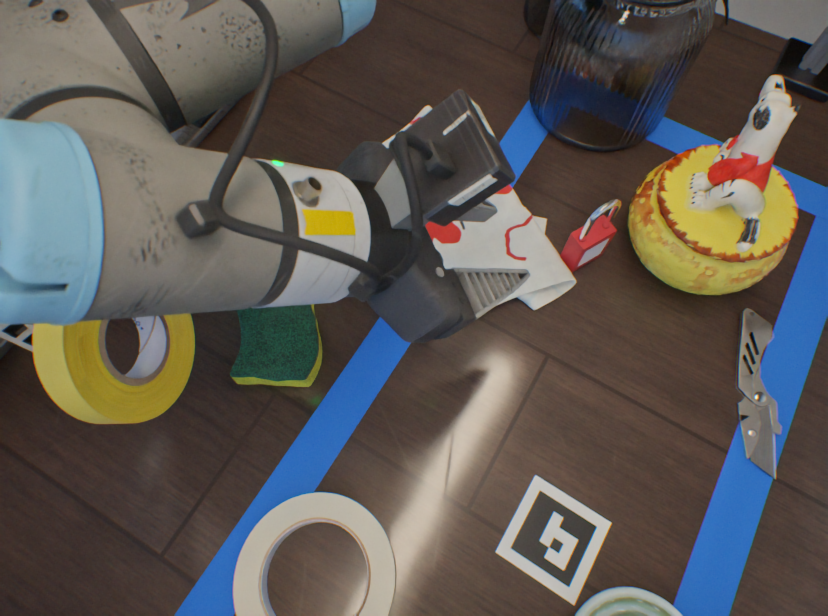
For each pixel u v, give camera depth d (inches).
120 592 16.89
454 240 21.17
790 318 20.29
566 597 16.86
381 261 10.79
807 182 22.50
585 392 19.24
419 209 8.69
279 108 23.86
